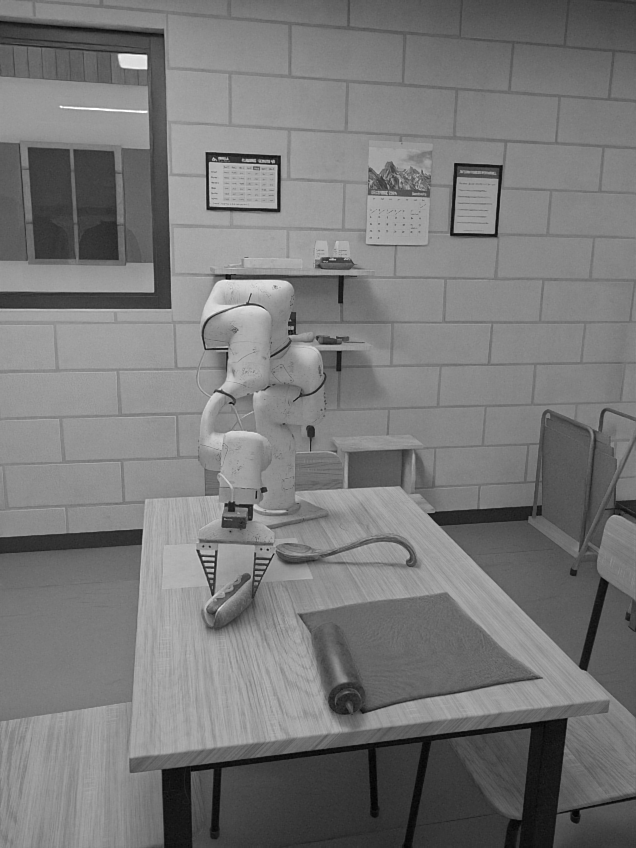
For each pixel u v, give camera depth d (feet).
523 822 3.905
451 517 12.226
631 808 6.073
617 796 4.204
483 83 10.682
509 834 4.119
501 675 3.694
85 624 8.826
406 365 11.453
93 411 10.595
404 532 5.557
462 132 10.784
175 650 3.874
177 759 3.107
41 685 7.592
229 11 9.756
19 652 8.194
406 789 6.234
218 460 4.504
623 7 10.860
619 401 12.417
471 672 3.714
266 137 10.219
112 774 4.284
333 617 4.233
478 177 10.967
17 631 8.635
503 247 11.335
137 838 3.826
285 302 4.979
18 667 7.905
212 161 10.120
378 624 4.170
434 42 10.402
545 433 11.981
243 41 9.873
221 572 4.809
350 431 11.509
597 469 10.586
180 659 3.791
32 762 4.369
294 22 9.957
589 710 3.520
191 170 10.111
